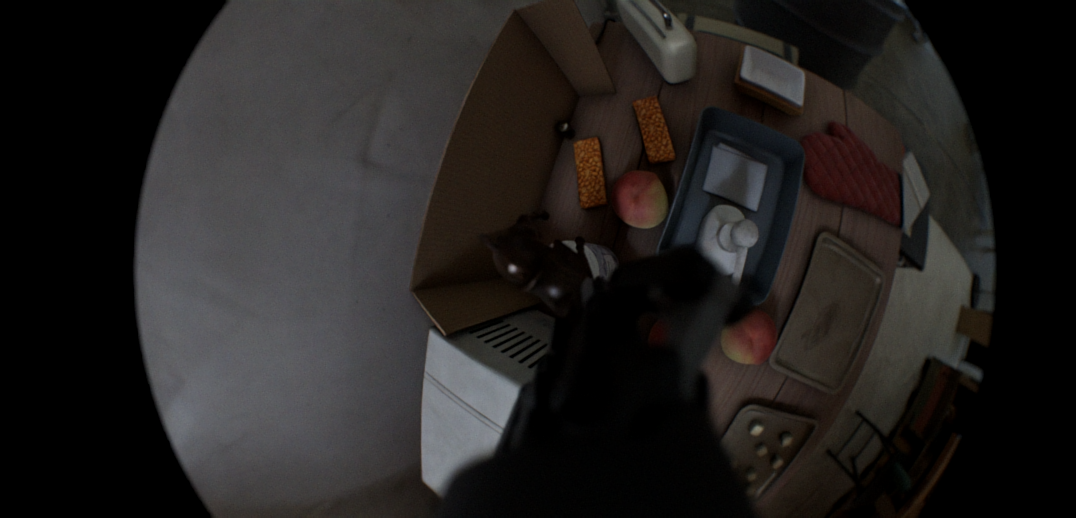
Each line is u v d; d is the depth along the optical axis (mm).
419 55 259
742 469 331
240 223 137
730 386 354
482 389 249
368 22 164
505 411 240
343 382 332
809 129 276
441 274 309
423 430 302
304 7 75
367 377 383
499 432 247
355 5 132
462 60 324
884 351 584
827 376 277
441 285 315
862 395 631
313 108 175
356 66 192
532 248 154
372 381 397
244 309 152
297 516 162
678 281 64
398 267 389
